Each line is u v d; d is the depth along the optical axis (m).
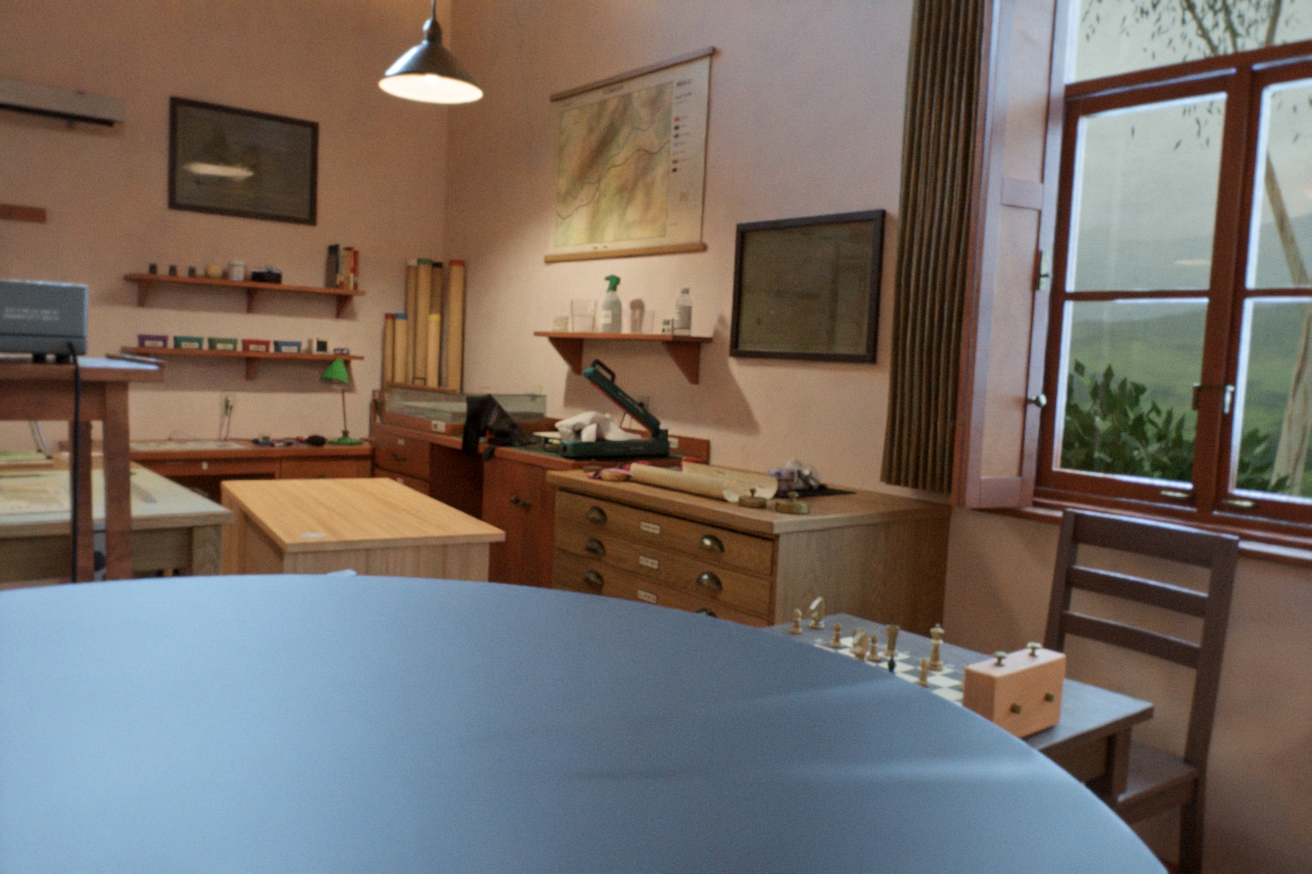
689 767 0.523
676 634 0.772
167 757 0.503
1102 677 2.652
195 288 4.739
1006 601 2.869
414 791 0.479
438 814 0.457
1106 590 2.398
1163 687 2.529
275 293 4.969
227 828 0.434
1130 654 2.594
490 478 3.922
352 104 5.120
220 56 4.715
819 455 3.410
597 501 3.170
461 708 0.592
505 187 4.982
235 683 0.615
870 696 0.649
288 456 4.574
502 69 4.994
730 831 0.454
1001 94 2.661
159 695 0.588
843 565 2.728
